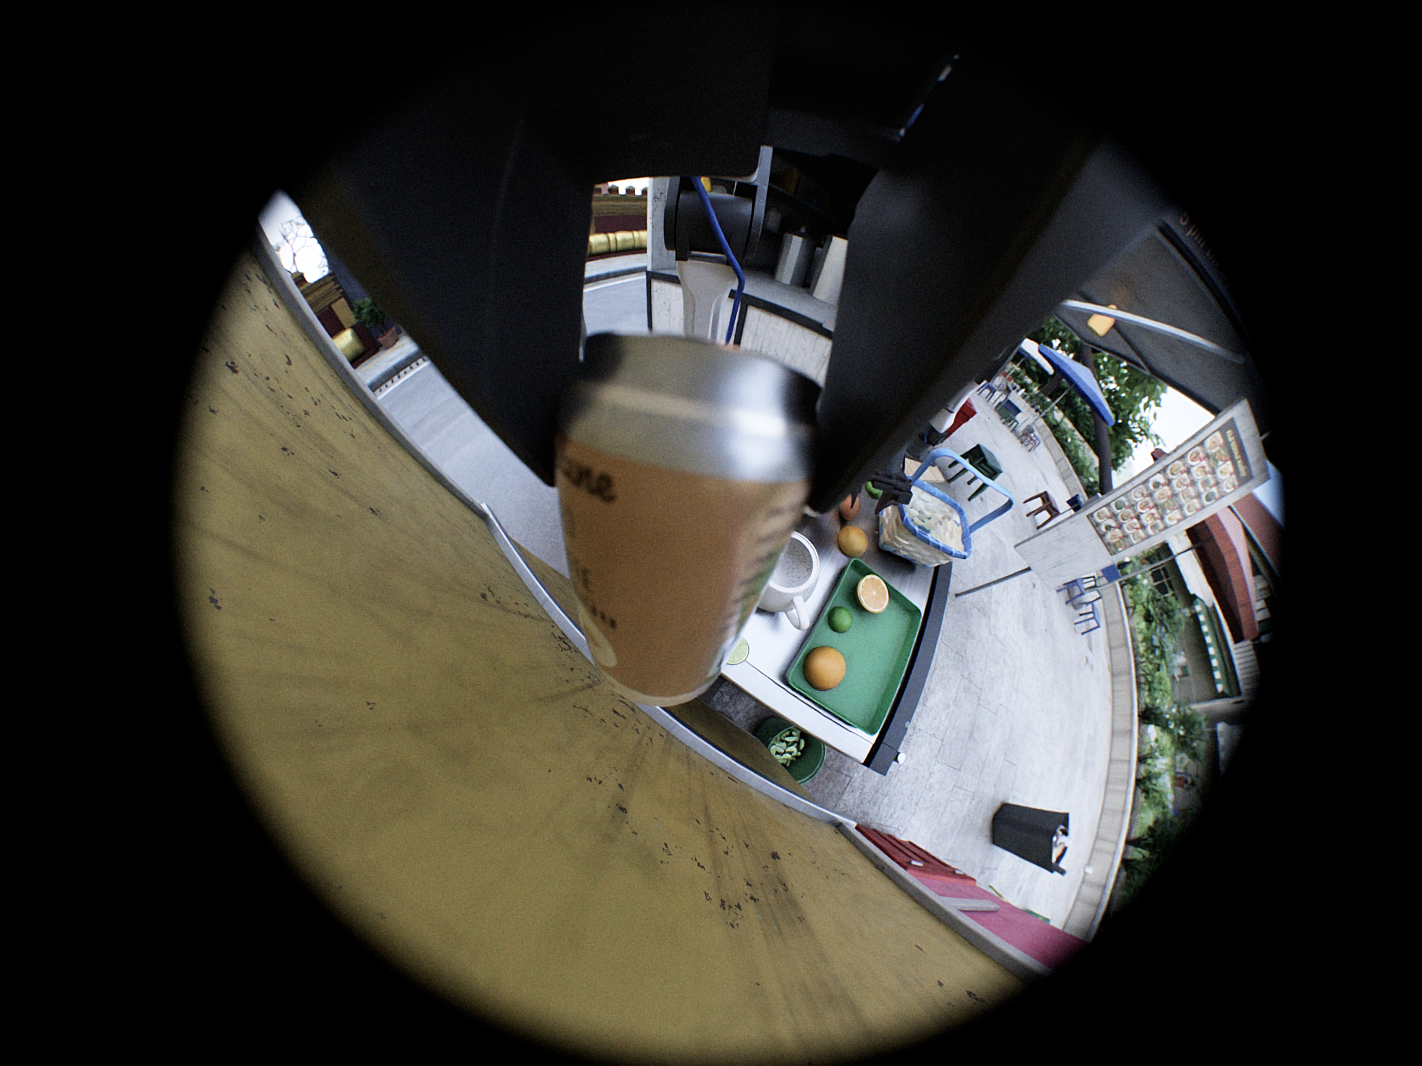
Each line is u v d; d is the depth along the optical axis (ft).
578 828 0.228
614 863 0.196
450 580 0.536
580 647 1.137
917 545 1.266
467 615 0.505
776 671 1.116
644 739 0.761
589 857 0.183
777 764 1.686
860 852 0.566
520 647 0.648
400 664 0.205
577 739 0.479
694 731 1.059
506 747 0.281
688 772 0.717
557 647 0.918
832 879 0.341
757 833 0.504
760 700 1.042
